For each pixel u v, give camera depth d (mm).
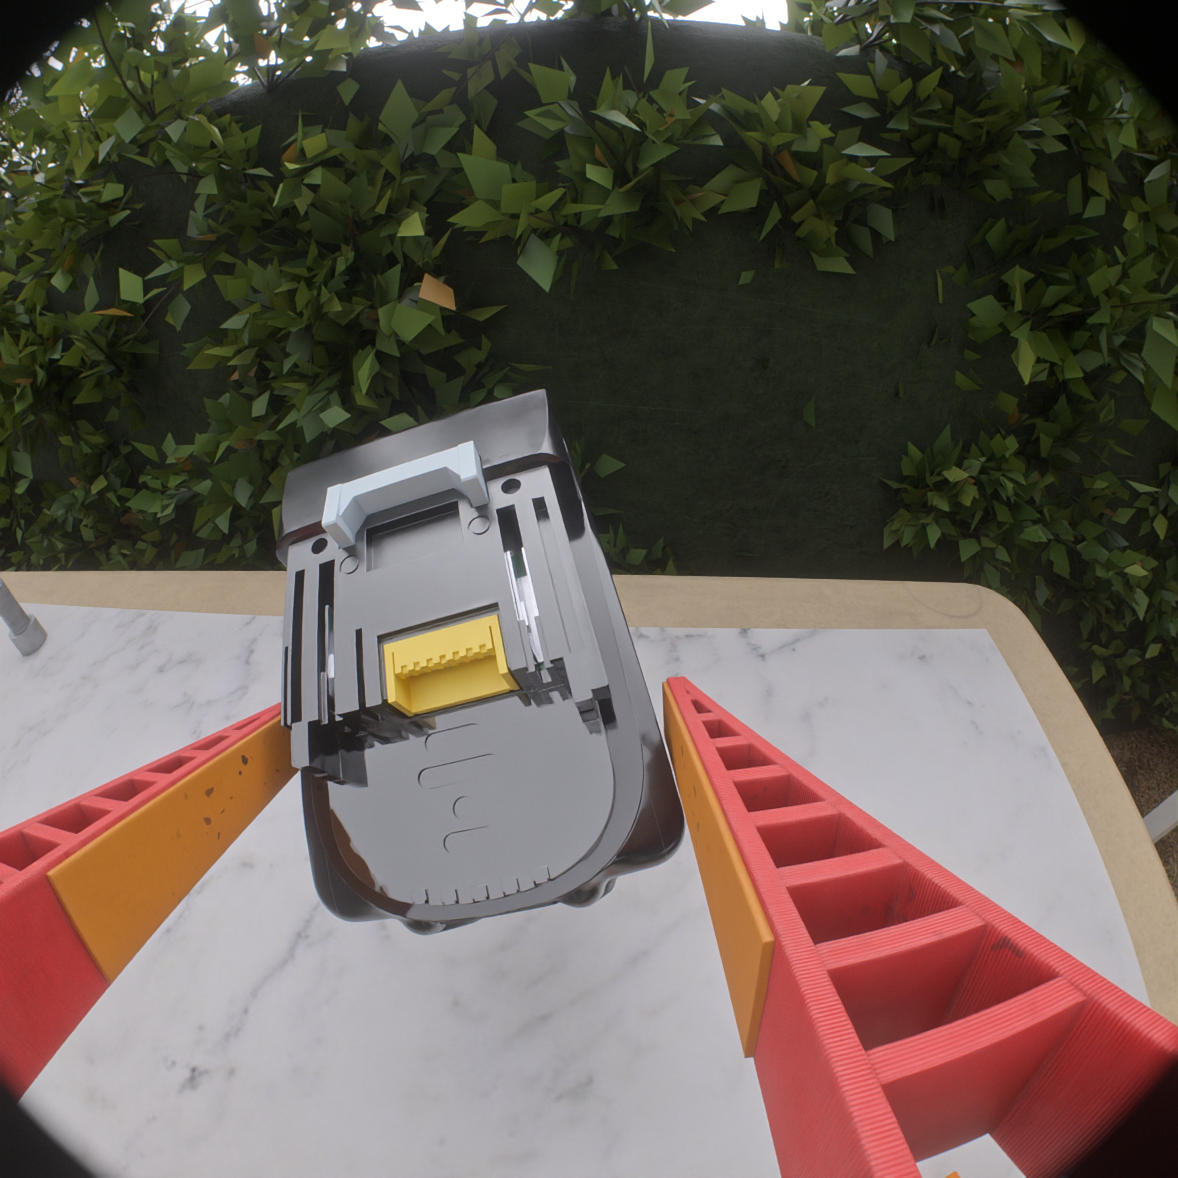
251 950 165
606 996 161
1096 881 159
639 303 454
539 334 479
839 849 52
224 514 554
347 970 164
